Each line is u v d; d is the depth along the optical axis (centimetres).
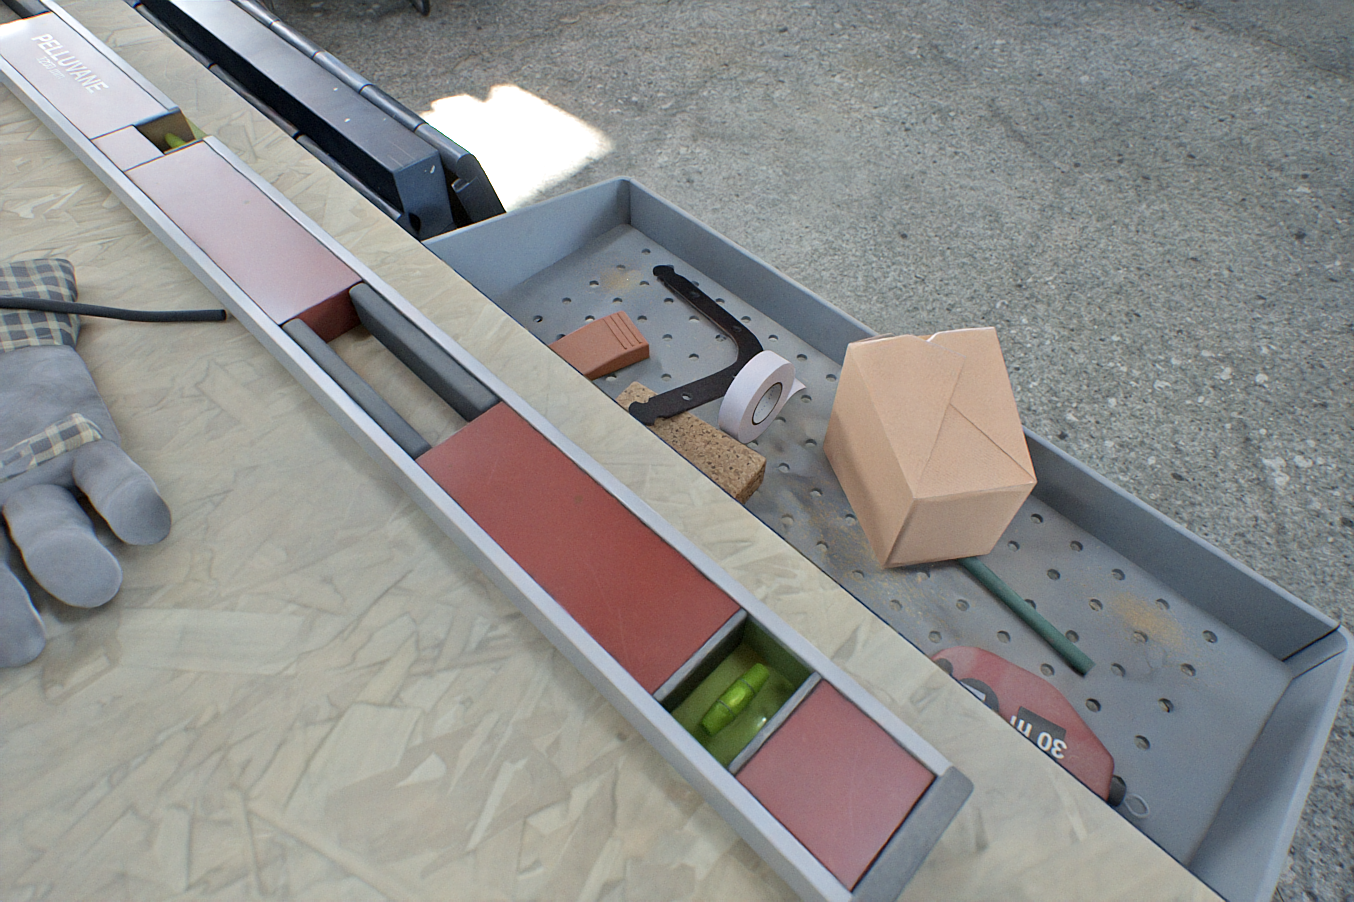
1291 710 42.4
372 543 37.3
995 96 245.1
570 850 29.5
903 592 48.5
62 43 59.1
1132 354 178.8
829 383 58.8
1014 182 218.0
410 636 34.5
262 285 43.7
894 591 48.6
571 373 44.0
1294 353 179.7
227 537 37.4
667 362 59.8
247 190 48.8
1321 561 147.3
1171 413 168.5
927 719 32.7
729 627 31.8
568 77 248.3
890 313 185.7
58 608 35.1
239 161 50.5
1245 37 269.2
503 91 242.7
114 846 29.5
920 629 47.1
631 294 64.3
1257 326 184.9
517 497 35.5
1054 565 49.8
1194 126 236.1
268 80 68.1
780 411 57.1
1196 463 160.5
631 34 265.7
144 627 34.6
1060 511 52.0
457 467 36.4
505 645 34.4
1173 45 265.8
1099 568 49.7
